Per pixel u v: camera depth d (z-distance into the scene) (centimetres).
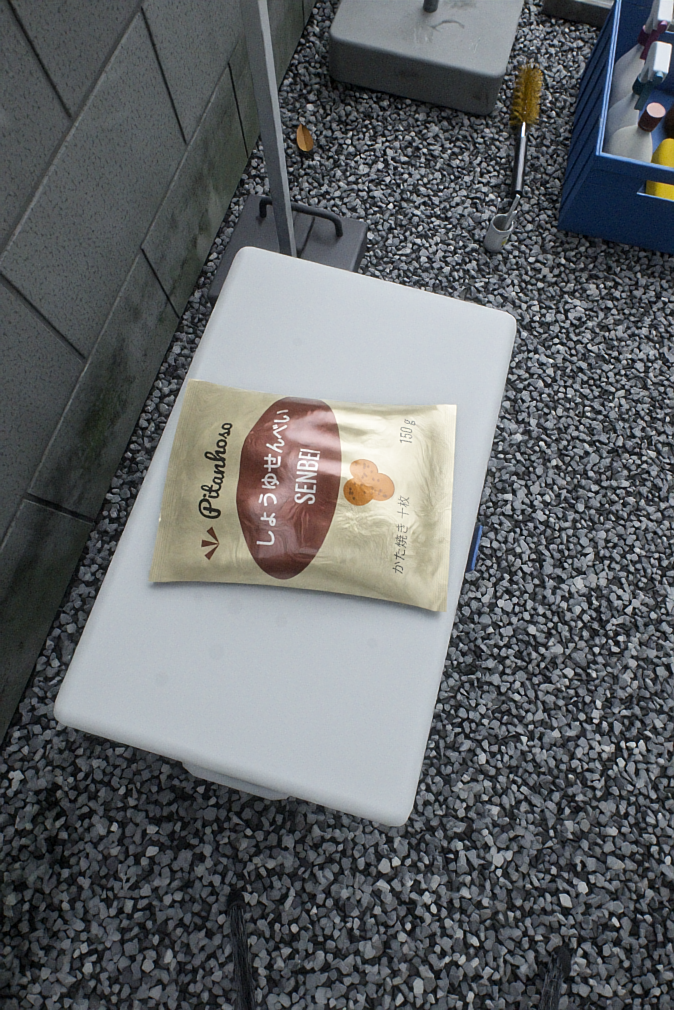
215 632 43.4
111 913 68.2
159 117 68.9
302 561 41.0
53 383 62.7
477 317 52.2
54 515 70.2
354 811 40.5
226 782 49.6
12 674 70.7
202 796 72.6
